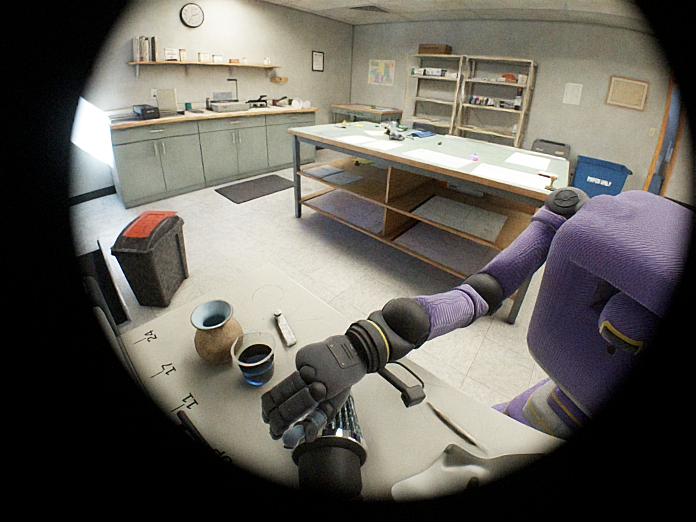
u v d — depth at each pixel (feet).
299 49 14.701
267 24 12.783
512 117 13.300
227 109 10.621
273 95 14.238
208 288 5.689
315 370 0.845
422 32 14.873
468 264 6.286
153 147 8.656
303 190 11.319
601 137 11.213
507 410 2.516
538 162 6.546
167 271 5.106
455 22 13.697
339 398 0.851
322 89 16.832
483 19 12.870
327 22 15.664
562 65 11.432
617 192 10.017
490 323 5.468
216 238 7.516
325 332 1.583
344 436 0.848
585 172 10.566
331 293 5.983
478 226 5.982
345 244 7.836
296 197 8.799
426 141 7.846
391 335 1.113
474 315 1.673
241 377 1.254
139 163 8.400
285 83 14.620
